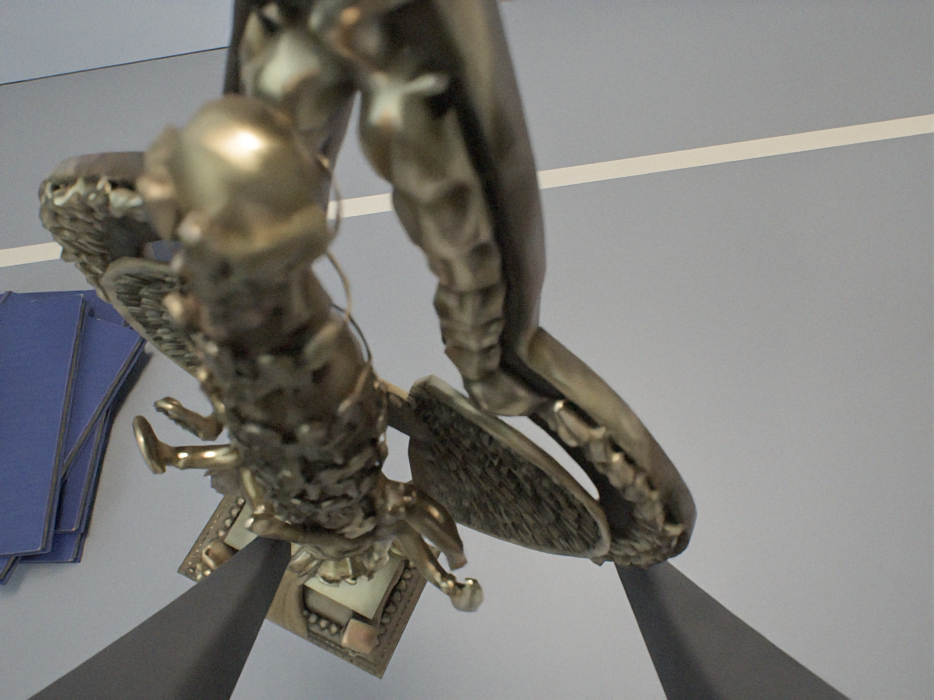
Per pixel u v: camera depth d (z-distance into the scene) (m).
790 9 0.611
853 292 0.487
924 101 0.553
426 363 0.496
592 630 0.409
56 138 0.630
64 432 0.461
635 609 0.116
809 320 0.481
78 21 0.618
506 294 0.053
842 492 0.429
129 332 0.494
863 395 0.455
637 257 0.517
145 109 0.636
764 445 0.447
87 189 0.073
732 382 0.467
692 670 0.088
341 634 0.162
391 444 0.472
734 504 0.433
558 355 0.064
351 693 0.407
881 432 0.443
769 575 0.413
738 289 0.497
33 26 0.617
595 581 0.421
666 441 0.454
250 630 0.106
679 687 0.093
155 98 0.640
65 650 0.434
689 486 0.440
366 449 0.060
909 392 0.452
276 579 0.121
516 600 0.421
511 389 0.066
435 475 0.123
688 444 0.452
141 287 0.094
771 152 0.546
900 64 0.572
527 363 0.063
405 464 0.465
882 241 0.502
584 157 0.562
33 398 0.465
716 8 0.620
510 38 0.629
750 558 0.418
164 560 0.452
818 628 0.398
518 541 0.127
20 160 0.623
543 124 0.582
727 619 0.097
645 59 0.602
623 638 0.406
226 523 0.178
